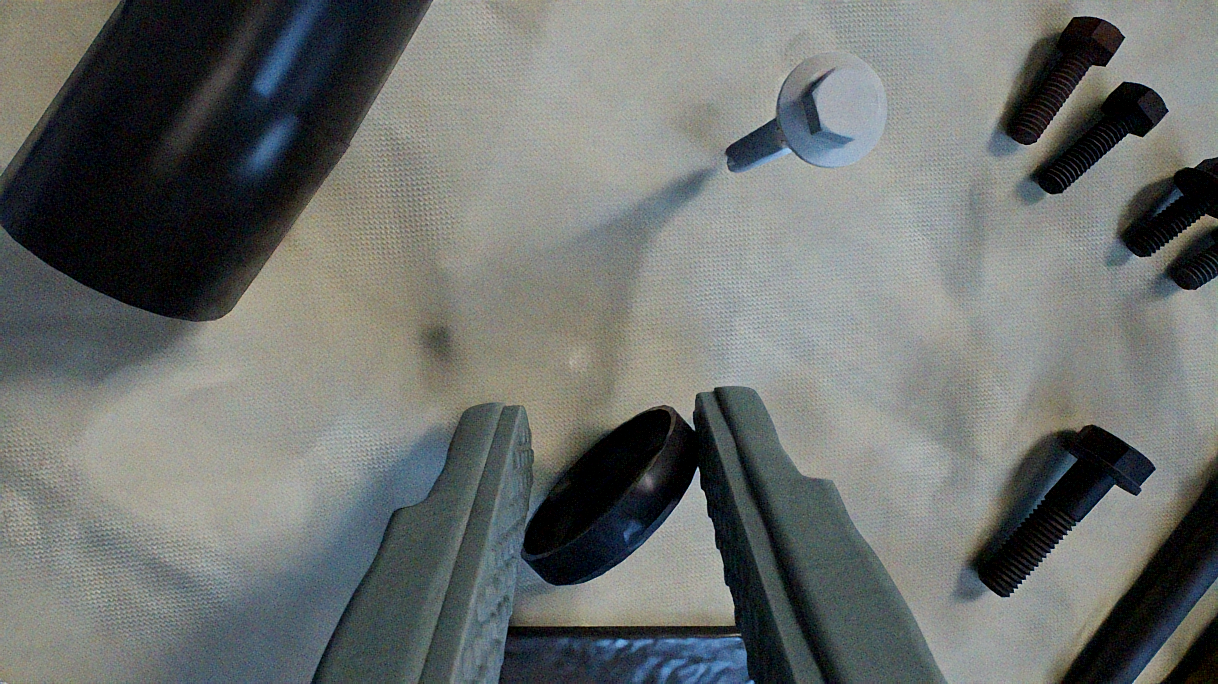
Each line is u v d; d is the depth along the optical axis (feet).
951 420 0.486
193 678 0.451
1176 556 0.505
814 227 0.459
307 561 0.450
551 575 0.366
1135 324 0.492
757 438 0.347
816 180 0.456
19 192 0.308
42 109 0.403
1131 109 0.447
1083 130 0.471
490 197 0.435
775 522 0.278
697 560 0.478
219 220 0.329
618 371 0.457
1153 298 0.491
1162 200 0.483
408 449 0.448
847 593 0.235
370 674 0.215
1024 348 0.485
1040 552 0.472
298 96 0.324
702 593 0.481
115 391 0.425
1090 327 0.489
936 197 0.466
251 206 0.336
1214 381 0.504
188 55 0.300
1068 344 0.489
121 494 0.432
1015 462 0.495
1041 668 0.517
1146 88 0.439
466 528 0.291
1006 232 0.474
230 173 0.321
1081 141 0.455
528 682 0.461
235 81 0.306
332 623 0.456
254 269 0.369
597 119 0.437
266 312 0.429
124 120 0.302
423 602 0.244
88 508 0.431
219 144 0.314
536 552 0.405
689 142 0.444
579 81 0.433
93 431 0.426
